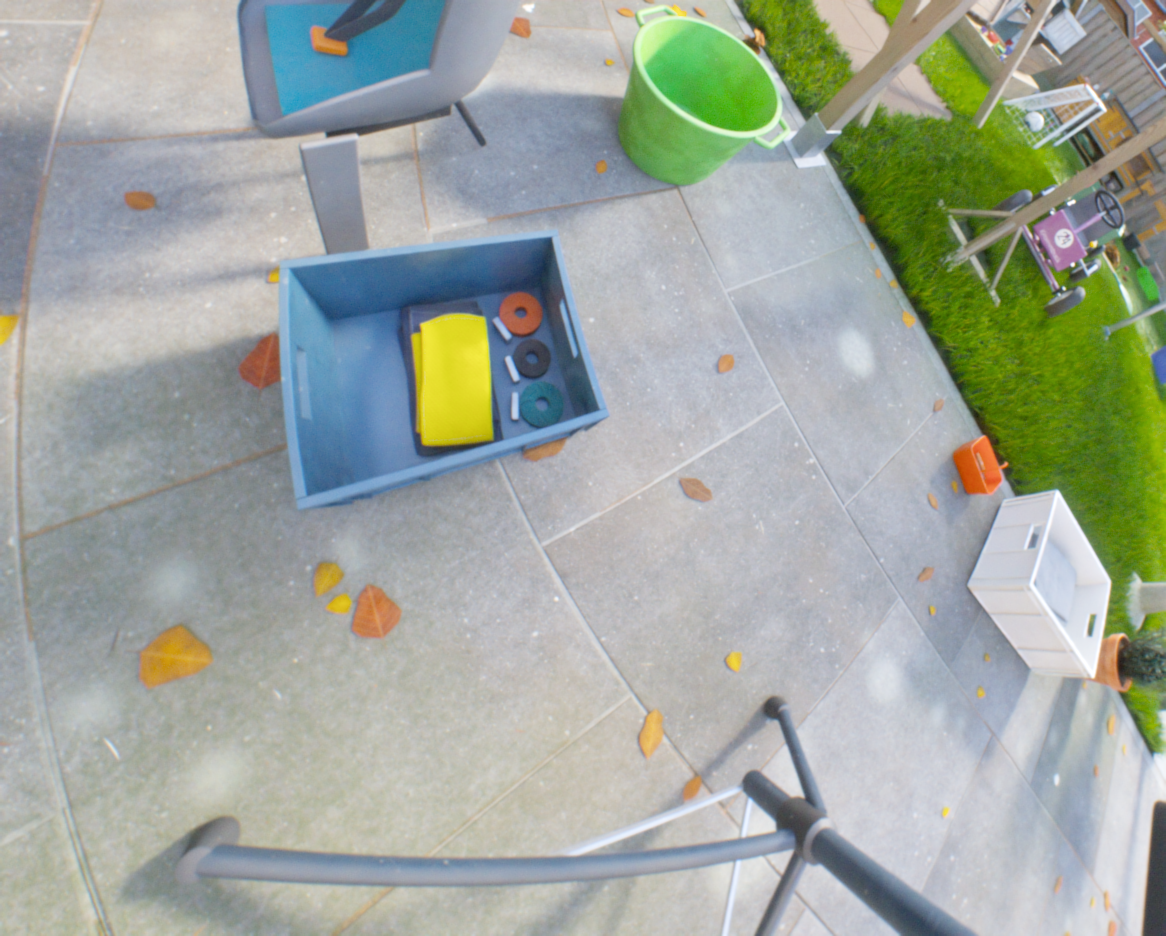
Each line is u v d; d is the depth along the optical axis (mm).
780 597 727
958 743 718
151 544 202
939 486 1157
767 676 615
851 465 1011
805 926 351
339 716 247
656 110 867
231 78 432
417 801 244
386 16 385
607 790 368
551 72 979
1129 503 1965
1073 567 1116
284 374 285
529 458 589
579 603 516
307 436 293
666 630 571
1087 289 2930
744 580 707
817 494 912
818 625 734
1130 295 4265
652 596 593
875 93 1316
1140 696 1140
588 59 1081
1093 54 6490
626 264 898
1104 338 2755
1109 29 6213
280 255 430
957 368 1431
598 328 790
